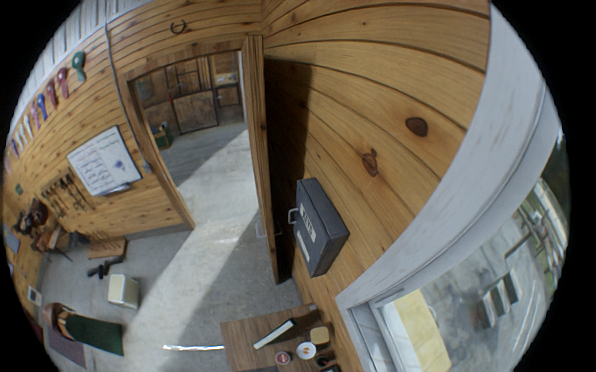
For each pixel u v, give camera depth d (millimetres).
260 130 555
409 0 89
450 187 162
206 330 1422
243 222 2460
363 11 183
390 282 309
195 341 1308
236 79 3961
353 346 543
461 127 139
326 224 518
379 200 346
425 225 215
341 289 617
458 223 154
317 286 950
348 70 317
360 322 504
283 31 576
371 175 356
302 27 418
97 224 1625
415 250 239
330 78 397
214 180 3091
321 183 639
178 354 1150
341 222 523
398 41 163
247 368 737
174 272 1863
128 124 1064
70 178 973
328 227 511
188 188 2947
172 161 3606
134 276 1713
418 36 125
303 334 919
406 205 275
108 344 756
